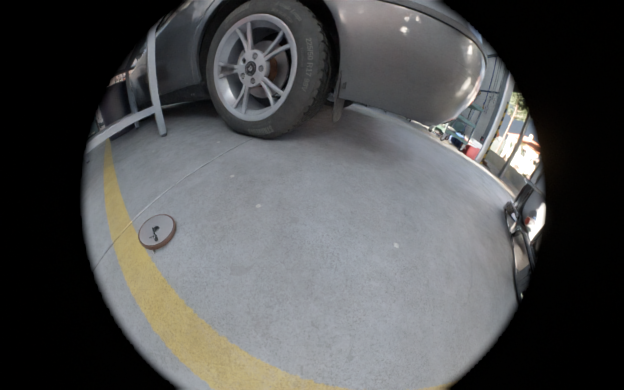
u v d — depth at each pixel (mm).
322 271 239
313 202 364
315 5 321
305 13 245
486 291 181
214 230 263
